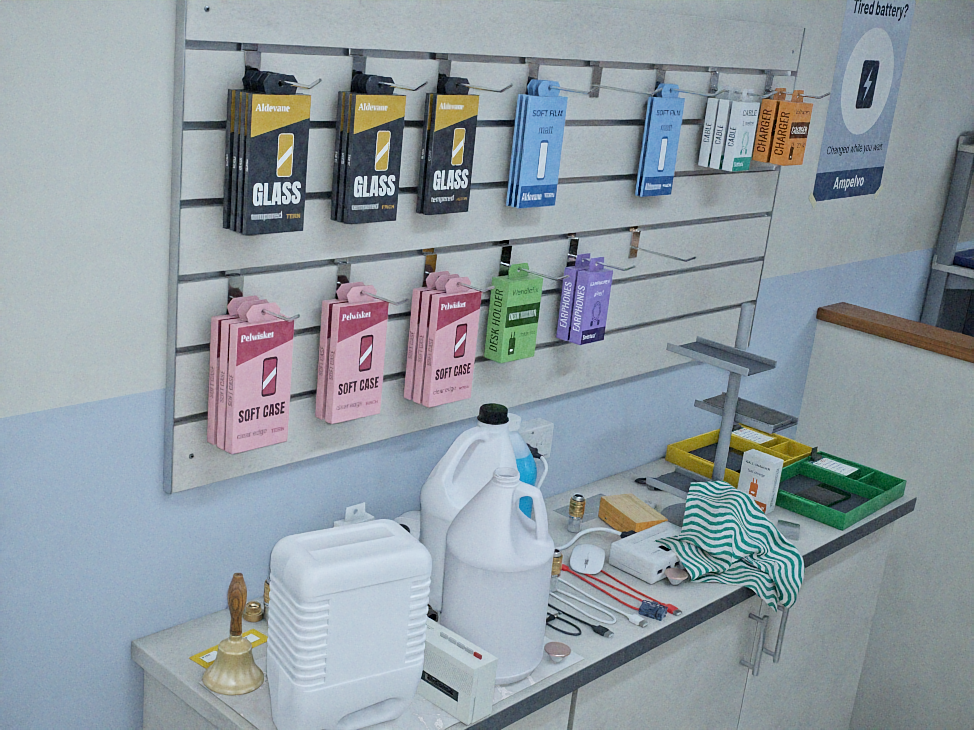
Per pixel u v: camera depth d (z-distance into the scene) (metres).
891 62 2.913
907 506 2.559
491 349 2.055
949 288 3.404
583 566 2.079
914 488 2.906
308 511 1.919
